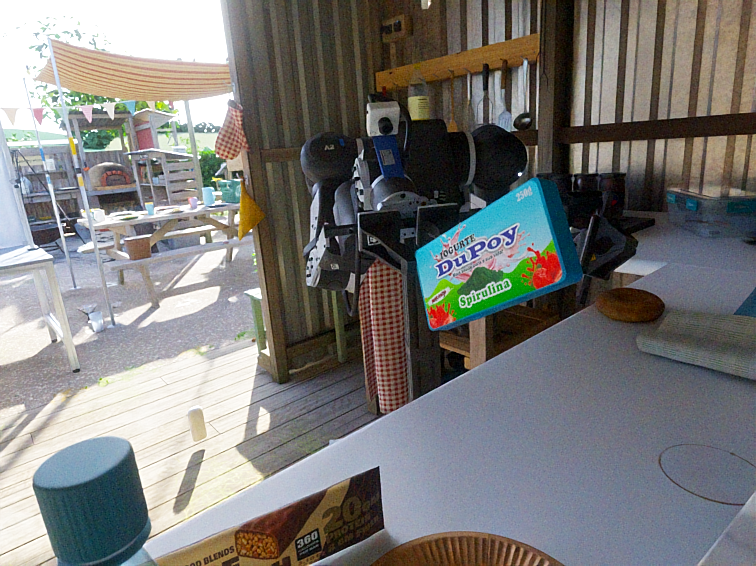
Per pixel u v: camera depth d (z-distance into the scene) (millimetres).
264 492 448
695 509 391
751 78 1527
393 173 542
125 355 3141
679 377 598
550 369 643
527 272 340
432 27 2399
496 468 458
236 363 2901
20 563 1525
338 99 2631
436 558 352
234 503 437
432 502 421
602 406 548
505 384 613
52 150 8583
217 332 3436
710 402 539
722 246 1209
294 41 2408
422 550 355
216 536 322
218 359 2976
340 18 2529
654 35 1682
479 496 424
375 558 367
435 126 821
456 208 495
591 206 1462
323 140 841
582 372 628
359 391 2460
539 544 369
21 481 1937
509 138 843
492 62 2106
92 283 5154
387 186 527
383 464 476
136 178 7728
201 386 2639
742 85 1548
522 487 431
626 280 1955
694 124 1615
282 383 2605
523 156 859
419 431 526
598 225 693
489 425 528
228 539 322
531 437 501
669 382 588
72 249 7400
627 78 1803
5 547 1595
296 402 2397
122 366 2973
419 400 590
